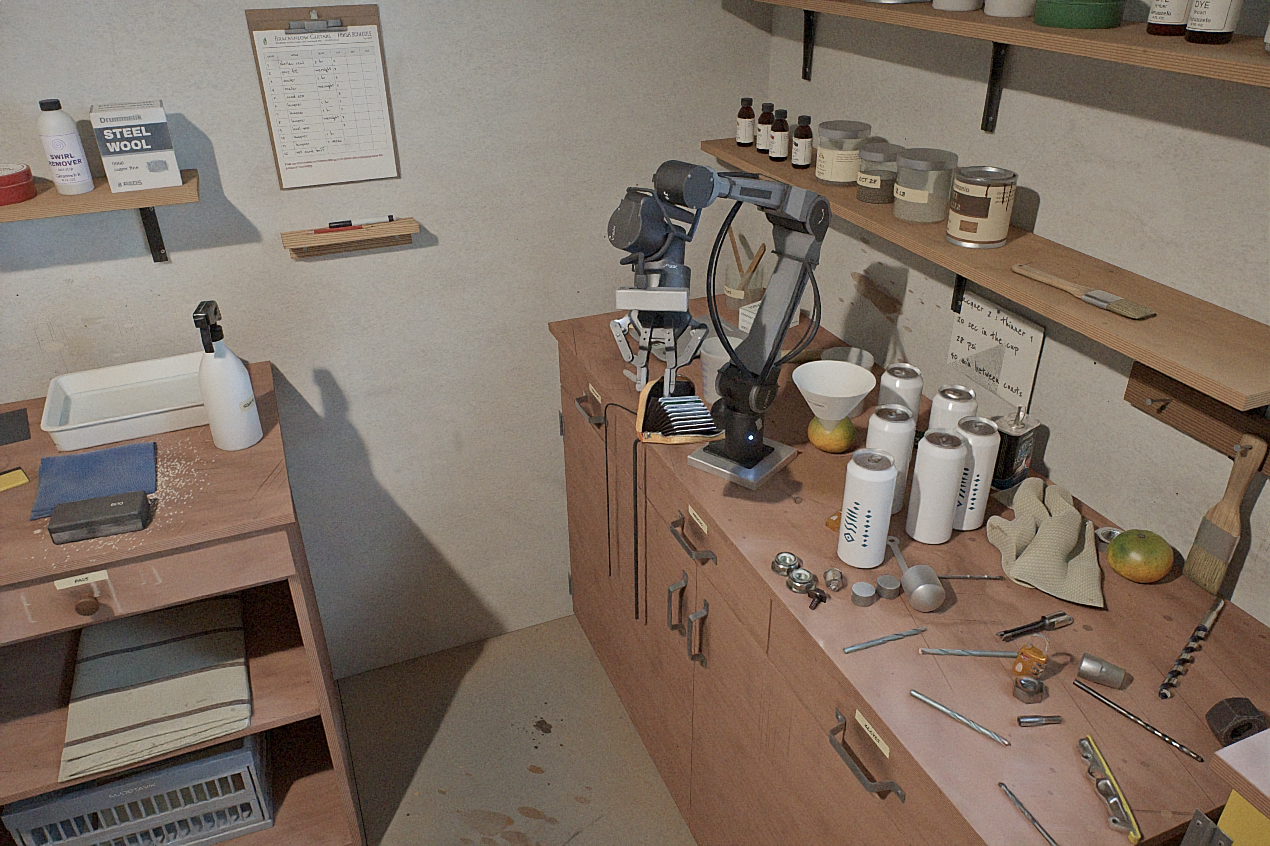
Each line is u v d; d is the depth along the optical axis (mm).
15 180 1508
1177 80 1180
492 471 2272
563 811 2023
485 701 2305
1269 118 1084
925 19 1295
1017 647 1170
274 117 1729
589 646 2472
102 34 1579
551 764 2134
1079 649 1166
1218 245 1172
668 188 1210
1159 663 1143
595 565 2178
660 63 1973
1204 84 1149
